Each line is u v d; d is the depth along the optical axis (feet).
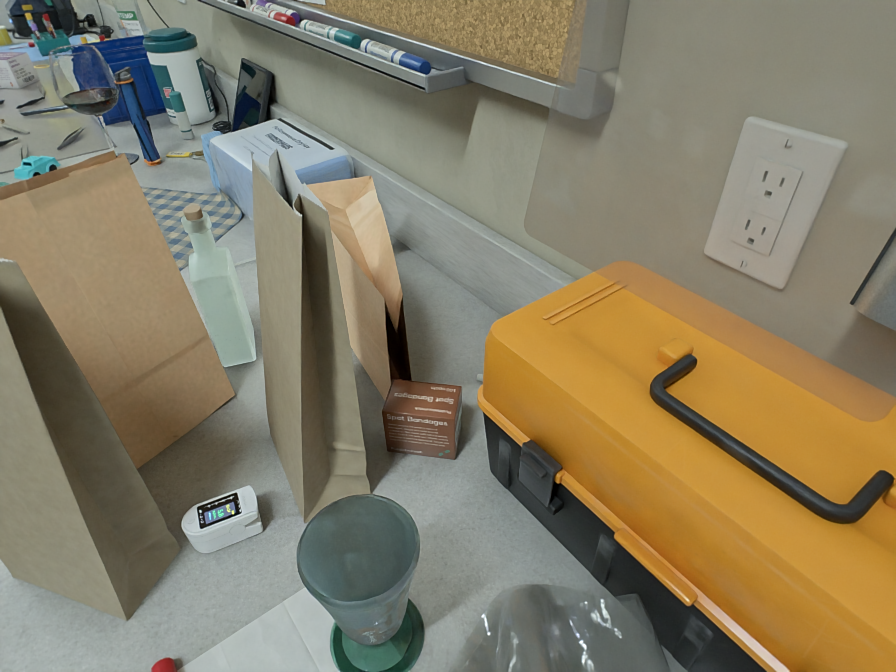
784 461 1.093
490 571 1.541
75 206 1.496
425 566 1.557
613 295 1.510
